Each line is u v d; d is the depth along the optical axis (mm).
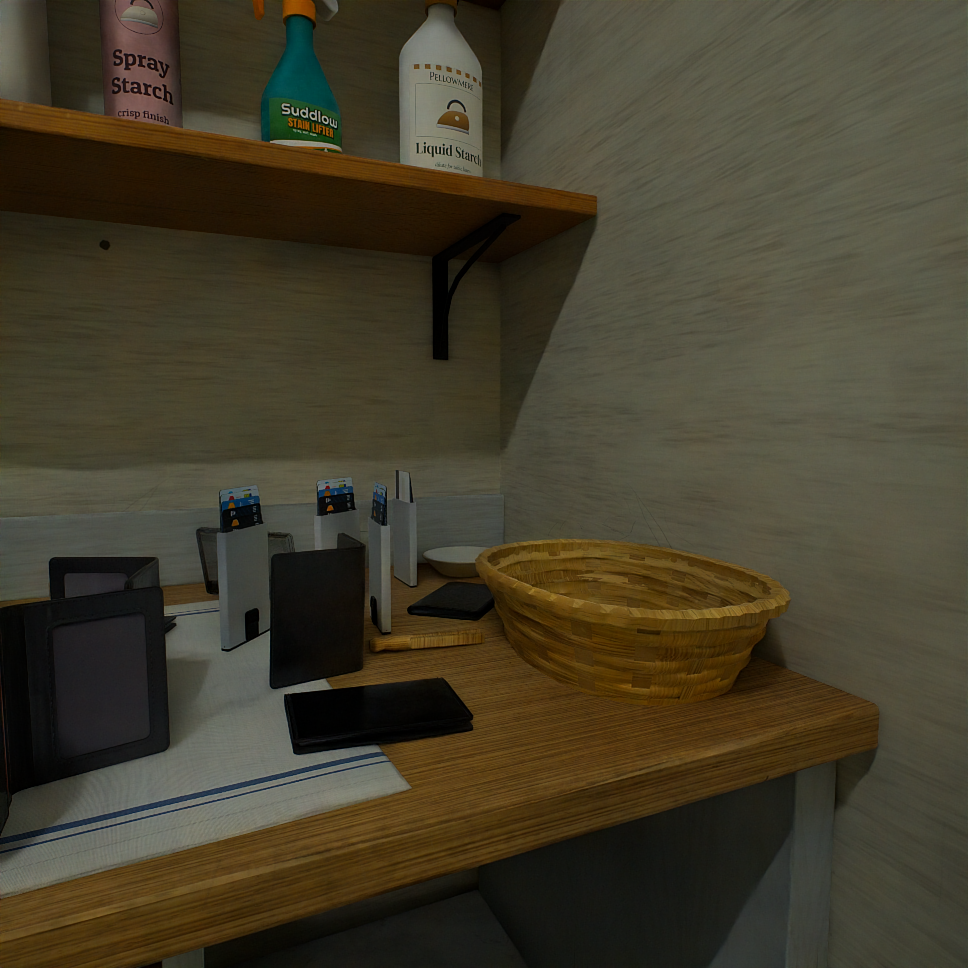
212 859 301
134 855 300
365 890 318
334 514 694
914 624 447
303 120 685
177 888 284
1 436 744
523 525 940
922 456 438
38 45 614
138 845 307
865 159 466
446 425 959
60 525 754
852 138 474
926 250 431
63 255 754
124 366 787
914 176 436
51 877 286
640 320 692
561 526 848
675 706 463
